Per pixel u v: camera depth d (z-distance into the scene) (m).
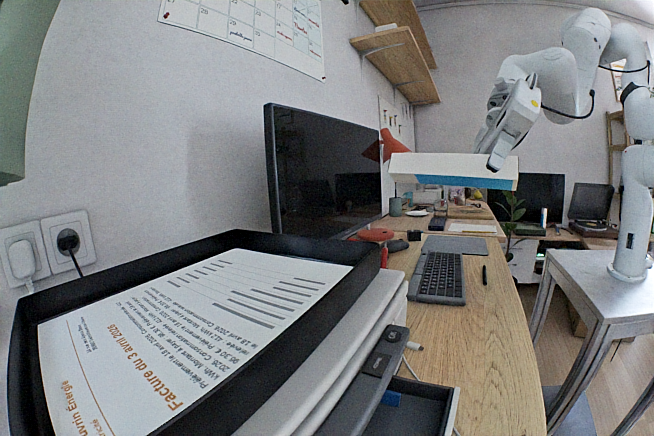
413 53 1.067
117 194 0.296
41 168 0.180
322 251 0.307
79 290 0.165
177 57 0.354
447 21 1.798
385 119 1.384
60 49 0.161
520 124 0.226
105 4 0.198
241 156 0.524
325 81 0.814
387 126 1.420
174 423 0.058
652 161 0.211
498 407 0.190
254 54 0.522
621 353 0.604
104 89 0.250
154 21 0.292
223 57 0.446
